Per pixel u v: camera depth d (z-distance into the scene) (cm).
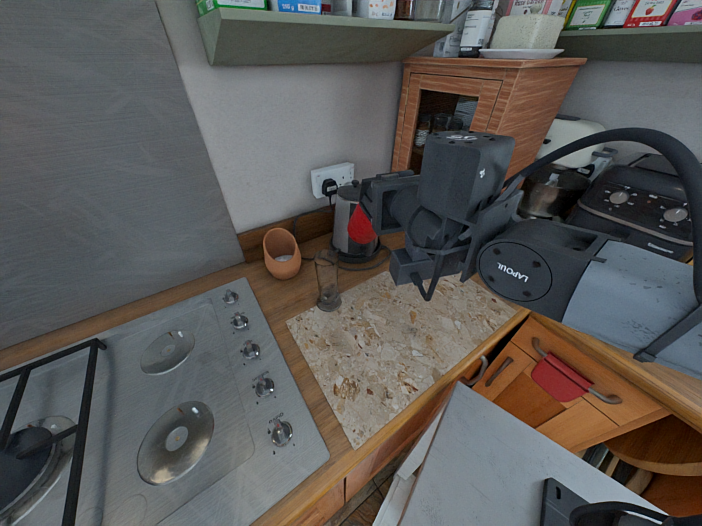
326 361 54.9
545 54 53.4
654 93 74.9
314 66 61.8
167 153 54.6
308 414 46.7
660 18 59.1
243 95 56.9
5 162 42.8
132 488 40.4
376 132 83.0
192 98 52.2
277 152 68.2
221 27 36.4
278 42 44.6
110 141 48.6
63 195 49.0
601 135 14.8
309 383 51.4
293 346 57.9
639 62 75.2
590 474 38.9
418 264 32.5
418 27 50.8
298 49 49.3
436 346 57.8
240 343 58.0
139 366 55.9
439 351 56.8
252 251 78.9
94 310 63.6
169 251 66.1
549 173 95.2
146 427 46.9
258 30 39.2
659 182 59.4
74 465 39.4
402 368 53.8
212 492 38.5
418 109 76.0
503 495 37.0
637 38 63.9
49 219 49.8
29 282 53.3
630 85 78.2
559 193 80.6
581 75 86.3
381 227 34.9
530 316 69.5
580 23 70.1
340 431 45.0
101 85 44.1
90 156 48.2
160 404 49.9
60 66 40.6
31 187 46.1
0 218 46.0
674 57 66.7
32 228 49.1
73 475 38.5
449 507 36.0
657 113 75.7
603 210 68.3
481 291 71.0
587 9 68.2
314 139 72.2
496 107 57.0
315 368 53.7
